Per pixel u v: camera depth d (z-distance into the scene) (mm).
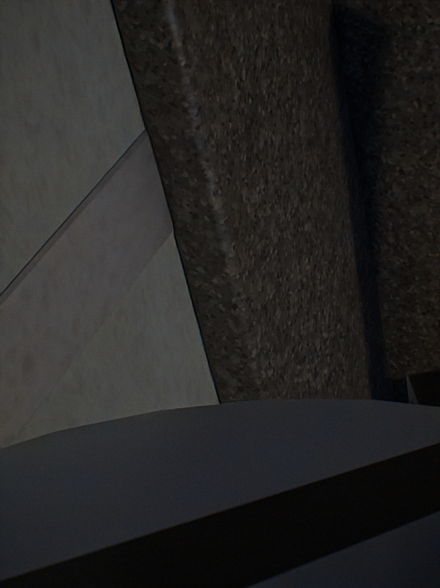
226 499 54
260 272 376
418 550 50
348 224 440
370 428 61
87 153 318
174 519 53
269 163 374
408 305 476
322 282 423
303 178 399
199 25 326
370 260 464
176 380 374
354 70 420
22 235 296
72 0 305
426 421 63
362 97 426
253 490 55
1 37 281
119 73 328
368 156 440
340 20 411
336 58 414
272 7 365
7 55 284
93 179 321
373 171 443
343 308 443
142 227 344
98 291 326
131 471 58
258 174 368
